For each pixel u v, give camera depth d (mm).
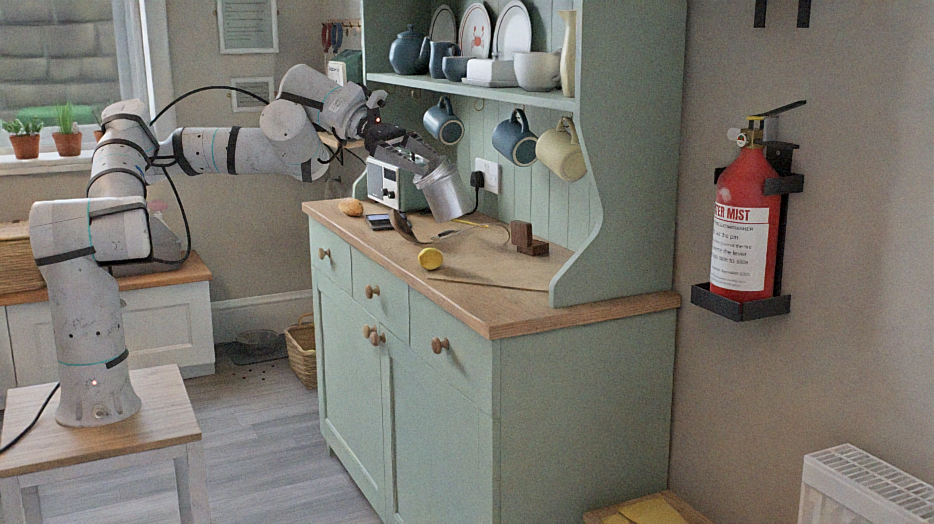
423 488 2140
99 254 1630
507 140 1953
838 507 1371
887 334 1400
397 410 2250
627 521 1766
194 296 3561
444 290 1861
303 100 1849
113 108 1949
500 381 1698
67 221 1596
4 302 3241
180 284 3526
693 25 1729
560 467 1809
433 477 2067
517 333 1669
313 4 3932
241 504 2705
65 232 1594
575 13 1718
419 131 2860
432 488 2082
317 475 2875
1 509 2689
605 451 1851
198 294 3566
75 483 2838
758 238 1516
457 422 1893
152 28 3661
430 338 1959
